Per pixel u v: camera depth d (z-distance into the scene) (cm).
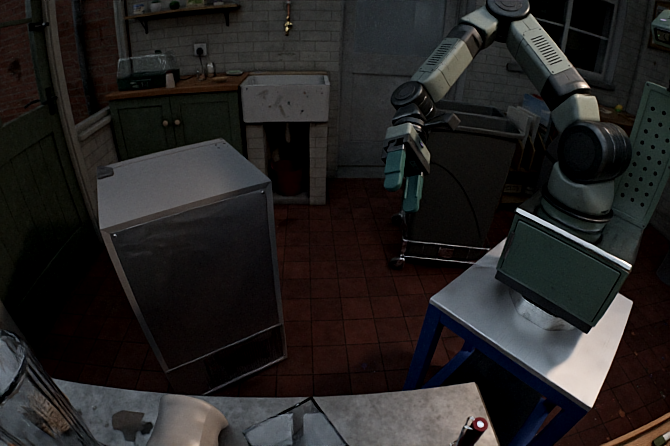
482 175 159.6
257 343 127.8
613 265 52.3
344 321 164.9
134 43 219.2
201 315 105.7
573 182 57.5
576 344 64.2
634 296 177.6
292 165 265.3
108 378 125.7
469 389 40.8
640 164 57.2
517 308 72.9
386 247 216.6
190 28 219.9
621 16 230.2
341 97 285.2
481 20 64.3
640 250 220.5
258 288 115.0
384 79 280.5
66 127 158.5
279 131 270.7
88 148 181.0
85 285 171.7
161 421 29.2
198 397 38.3
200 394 122.5
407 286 187.2
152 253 86.1
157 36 219.3
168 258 89.8
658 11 205.7
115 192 90.2
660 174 54.2
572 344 64.3
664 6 196.9
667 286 183.8
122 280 83.8
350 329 160.8
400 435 35.7
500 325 69.8
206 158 111.3
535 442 63.7
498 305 74.9
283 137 273.7
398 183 54.0
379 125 302.9
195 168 104.4
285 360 144.3
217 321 110.9
